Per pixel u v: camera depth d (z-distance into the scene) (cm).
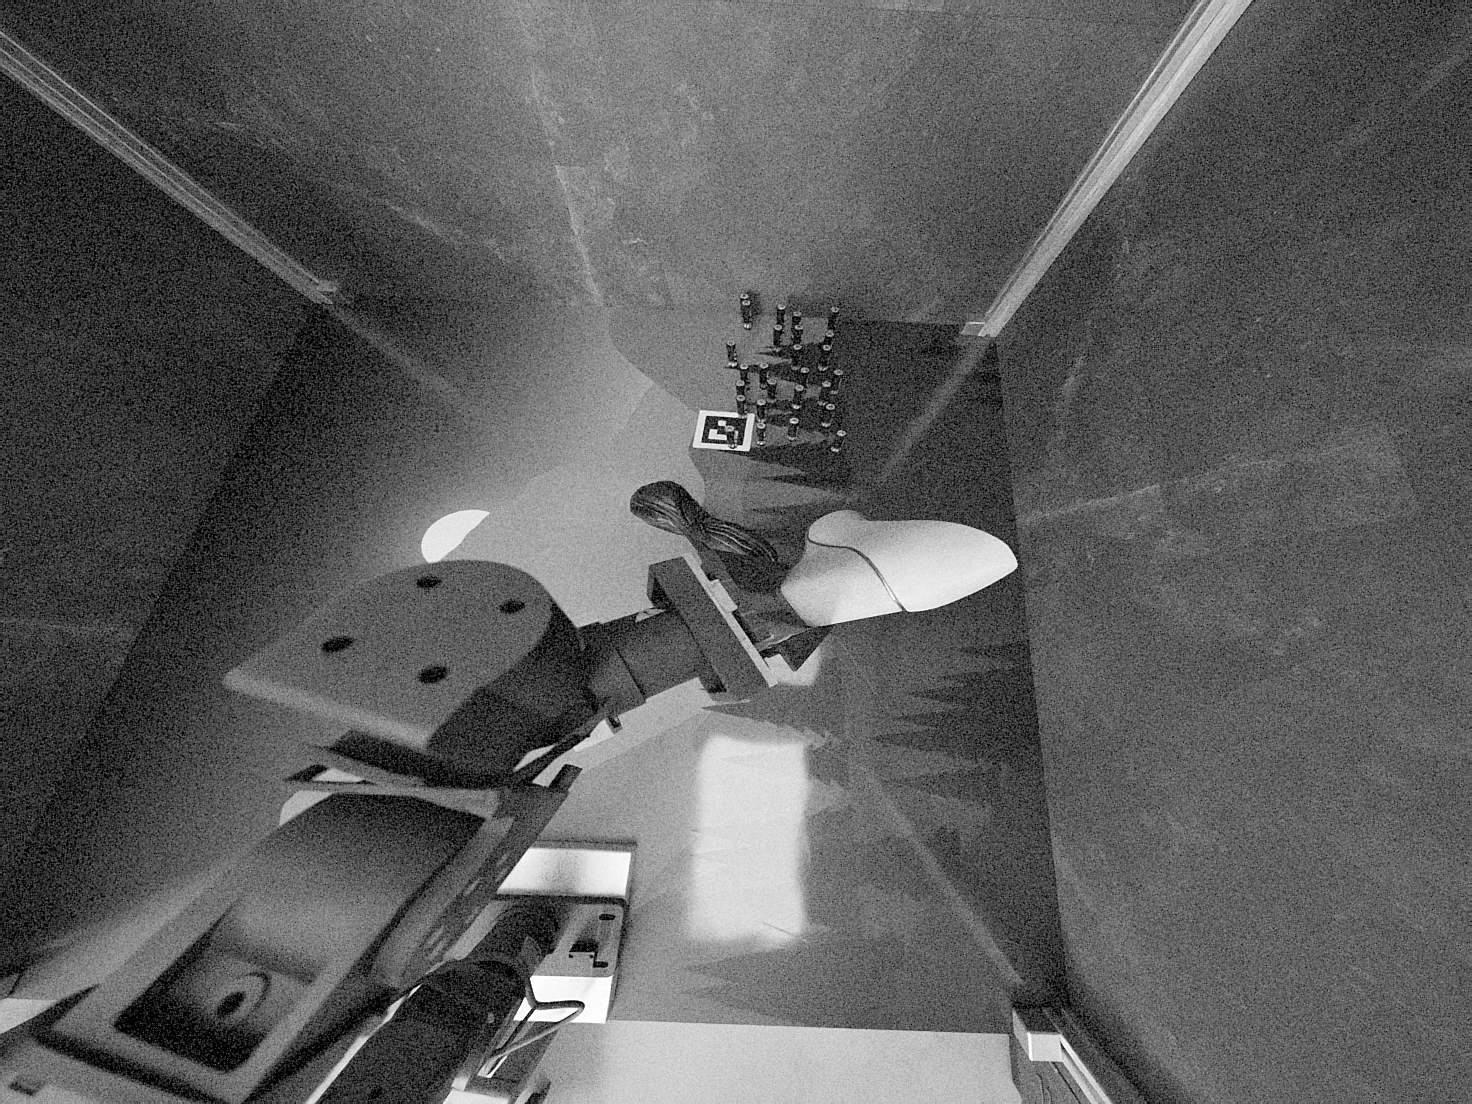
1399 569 20.7
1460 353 19.3
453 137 42.1
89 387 42.8
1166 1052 30.1
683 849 42.3
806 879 41.8
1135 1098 31.3
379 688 9.6
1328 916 22.3
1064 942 40.4
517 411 57.5
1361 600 22.0
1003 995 39.3
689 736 45.5
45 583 41.1
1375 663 21.3
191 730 44.6
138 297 45.5
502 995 28.5
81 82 39.0
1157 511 34.1
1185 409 32.4
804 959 39.8
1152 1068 31.0
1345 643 22.4
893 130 40.0
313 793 43.1
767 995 38.9
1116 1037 34.1
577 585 50.3
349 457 54.8
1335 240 24.2
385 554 51.0
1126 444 37.7
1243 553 27.6
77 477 42.5
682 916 40.6
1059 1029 36.8
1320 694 23.3
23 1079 8.3
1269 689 25.6
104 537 44.5
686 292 60.0
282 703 9.3
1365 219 23.0
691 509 39.1
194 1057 8.8
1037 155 41.5
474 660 10.4
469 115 40.2
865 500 54.6
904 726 46.3
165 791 42.9
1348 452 22.9
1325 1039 22.0
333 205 49.6
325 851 11.4
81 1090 8.2
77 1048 8.6
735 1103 96.7
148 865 40.9
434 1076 23.2
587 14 33.3
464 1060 25.8
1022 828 43.5
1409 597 20.3
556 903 38.5
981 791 44.5
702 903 41.0
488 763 11.8
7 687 39.5
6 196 37.5
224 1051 9.2
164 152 44.7
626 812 43.2
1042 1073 84.7
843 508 54.2
